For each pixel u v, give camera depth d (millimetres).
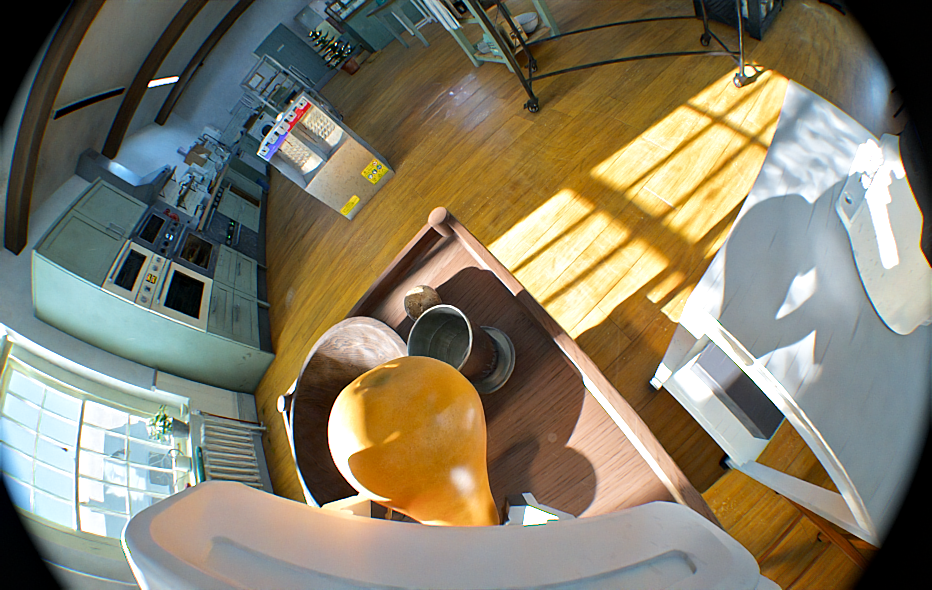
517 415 283
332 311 1806
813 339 117
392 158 2058
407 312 368
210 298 1849
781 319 141
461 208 1480
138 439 1107
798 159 141
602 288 984
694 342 247
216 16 2237
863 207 69
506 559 70
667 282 856
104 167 1422
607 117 1178
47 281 555
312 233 2383
